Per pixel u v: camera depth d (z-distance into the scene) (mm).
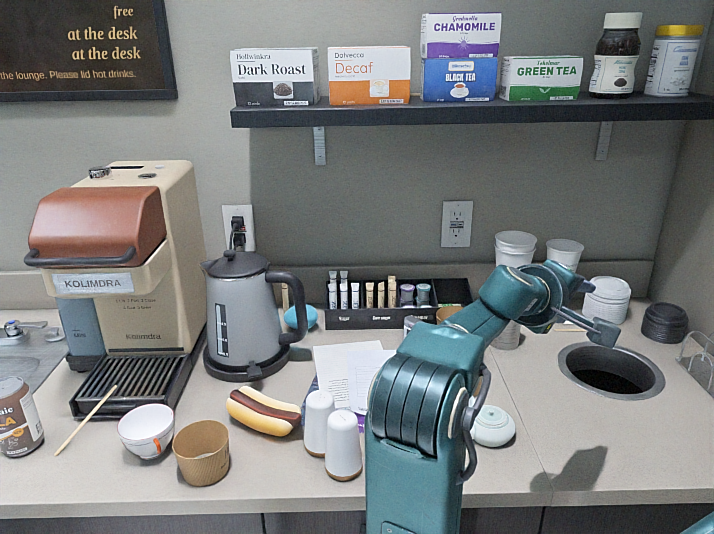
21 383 844
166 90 1108
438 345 401
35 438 861
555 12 1075
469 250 1289
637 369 1090
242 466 832
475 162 1199
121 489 793
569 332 1180
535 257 1299
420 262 1300
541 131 1173
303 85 973
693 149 1147
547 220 1260
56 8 1048
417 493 379
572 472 811
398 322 1197
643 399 965
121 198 836
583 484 789
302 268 1280
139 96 1112
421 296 1247
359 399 973
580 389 995
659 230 1275
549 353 1106
